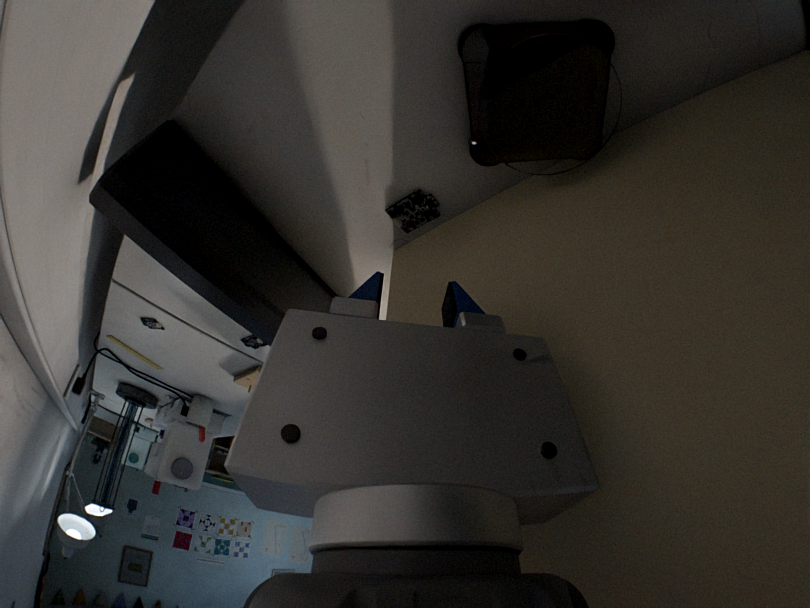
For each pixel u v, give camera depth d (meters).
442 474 0.086
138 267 0.370
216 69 0.184
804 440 0.064
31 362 0.269
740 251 0.115
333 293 0.376
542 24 0.143
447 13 0.159
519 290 0.204
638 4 0.131
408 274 0.295
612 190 0.189
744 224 0.117
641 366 0.130
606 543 0.100
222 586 2.939
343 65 0.190
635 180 0.180
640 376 0.128
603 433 0.127
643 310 0.142
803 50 0.101
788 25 0.094
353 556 0.062
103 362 0.716
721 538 0.071
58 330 0.272
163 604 2.279
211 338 0.521
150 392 0.881
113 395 1.040
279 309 0.287
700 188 0.144
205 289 0.240
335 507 0.074
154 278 0.389
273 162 0.253
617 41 0.155
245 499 3.800
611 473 0.116
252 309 0.265
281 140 0.237
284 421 0.092
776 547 0.054
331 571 0.062
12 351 0.217
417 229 0.310
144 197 0.178
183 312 0.457
